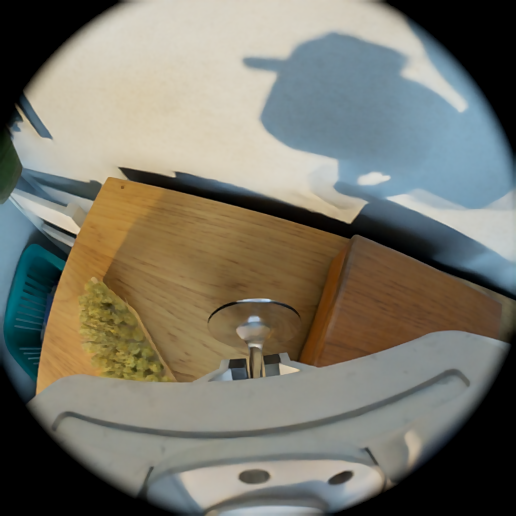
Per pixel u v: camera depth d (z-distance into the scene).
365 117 0.128
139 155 0.248
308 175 0.203
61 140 0.249
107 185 0.270
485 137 0.088
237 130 0.178
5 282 0.479
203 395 0.081
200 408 0.072
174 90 0.150
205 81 0.138
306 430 0.057
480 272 0.223
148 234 0.246
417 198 0.173
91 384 0.082
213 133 0.188
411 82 0.090
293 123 0.155
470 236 0.178
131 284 0.228
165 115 0.179
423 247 0.234
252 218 0.249
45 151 0.290
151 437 0.055
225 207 0.254
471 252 0.198
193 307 0.220
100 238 0.245
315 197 0.230
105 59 0.122
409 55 0.075
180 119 0.180
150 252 0.239
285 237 0.242
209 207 0.254
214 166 0.233
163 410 0.069
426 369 0.066
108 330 0.184
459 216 0.164
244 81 0.132
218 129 0.182
